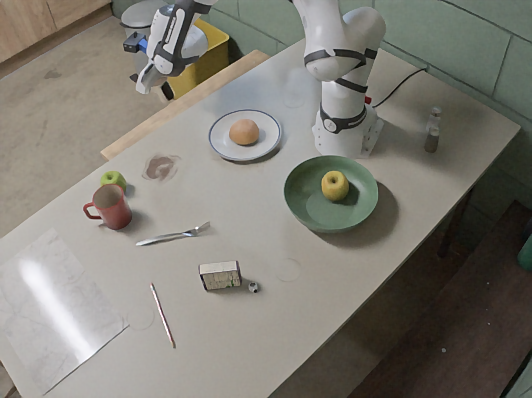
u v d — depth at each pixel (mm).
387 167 1290
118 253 1145
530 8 1157
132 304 1060
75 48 3018
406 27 1526
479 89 1461
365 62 1063
